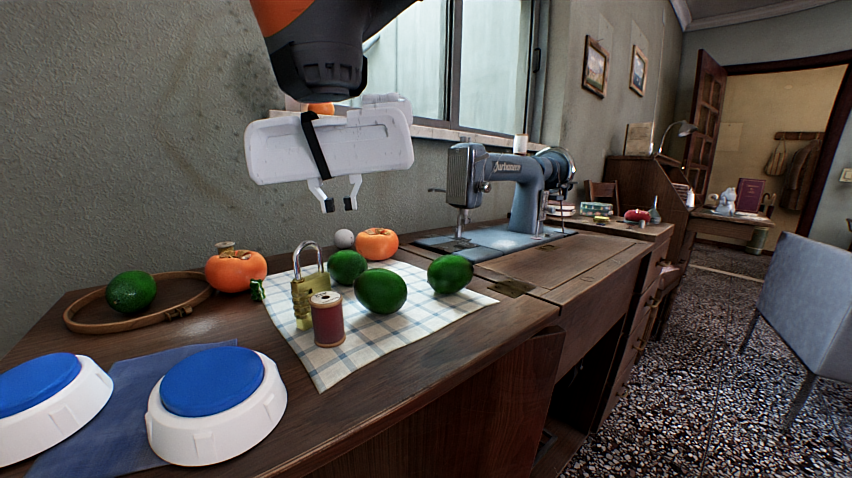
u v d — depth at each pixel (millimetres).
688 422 955
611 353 777
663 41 2011
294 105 639
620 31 1430
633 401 1085
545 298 360
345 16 257
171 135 442
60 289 388
